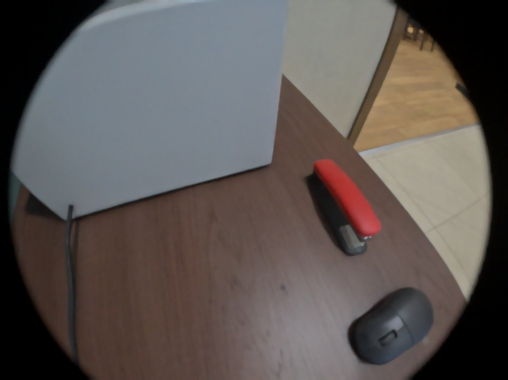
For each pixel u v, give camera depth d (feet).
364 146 4.962
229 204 1.084
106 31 0.490
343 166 1.239
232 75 0.731
